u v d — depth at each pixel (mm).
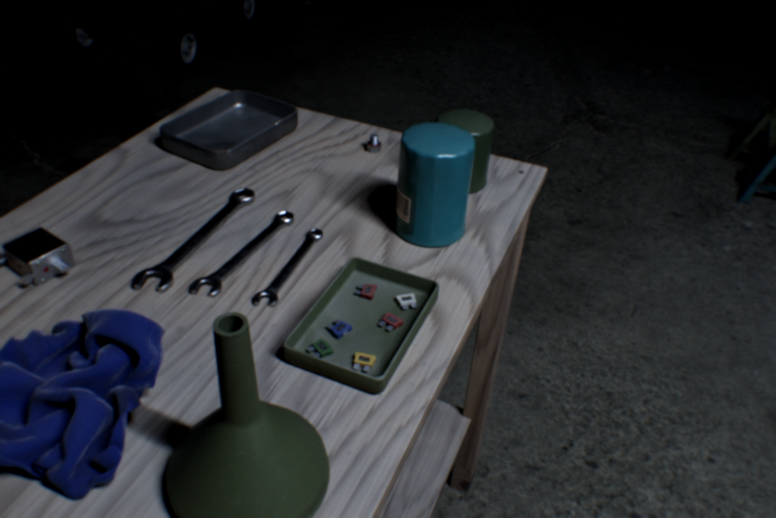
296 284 716
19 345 590
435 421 1209
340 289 707
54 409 550
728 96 2972
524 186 897
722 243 2076
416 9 3702
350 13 3551
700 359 1674
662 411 1536
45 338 596
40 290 689
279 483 483
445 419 1214
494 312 1058
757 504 1357
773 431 1506
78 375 554
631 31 3591
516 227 821
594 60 3233
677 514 1330
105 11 2634
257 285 712
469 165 734
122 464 533
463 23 3559
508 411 1514
